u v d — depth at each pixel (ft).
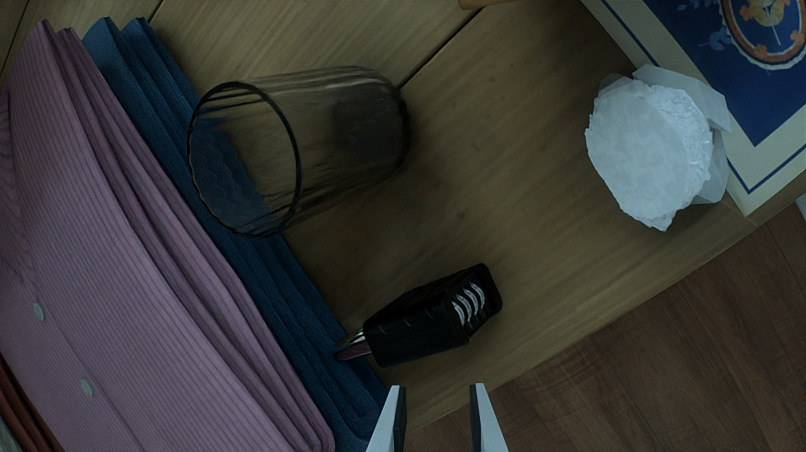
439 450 4.618
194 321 1.048
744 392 3.343
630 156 0.825
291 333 1.209
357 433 1.205
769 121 0.795
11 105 1.144
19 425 1.591
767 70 0.776
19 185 1.168
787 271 3.057
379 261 1.204
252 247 1.206
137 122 1.193
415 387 1.243
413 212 1.138
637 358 3.655
